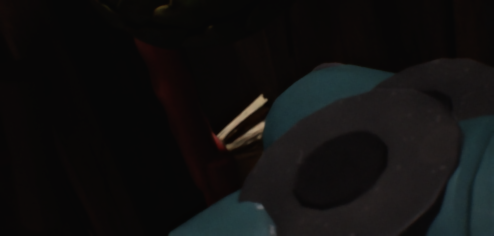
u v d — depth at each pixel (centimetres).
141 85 77.3
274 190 8.9
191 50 64.0
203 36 31.2
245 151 51.2
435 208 7.6
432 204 7.6
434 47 32.0
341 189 8.3
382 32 35.1
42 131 54.1
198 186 50.3
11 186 75.4
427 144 8.2
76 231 81.5
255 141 51.1
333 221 8.1
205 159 48.3
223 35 31.5
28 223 57.8
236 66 55.6
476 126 8.4
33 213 57.1
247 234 8.5
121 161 80.5
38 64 53.5
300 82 17.4
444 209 7.6
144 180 83.0
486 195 7.5
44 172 55.6
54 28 60.0
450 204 7.6
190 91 44.7
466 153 8.0
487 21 24.9
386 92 9.2
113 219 71.3
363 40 37.0
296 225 8.3
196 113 45.9
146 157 81.7
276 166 9.3
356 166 8.5
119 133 78.8
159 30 30.8
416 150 8.2
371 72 16.8
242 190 9.3
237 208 9.0
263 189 9.1
